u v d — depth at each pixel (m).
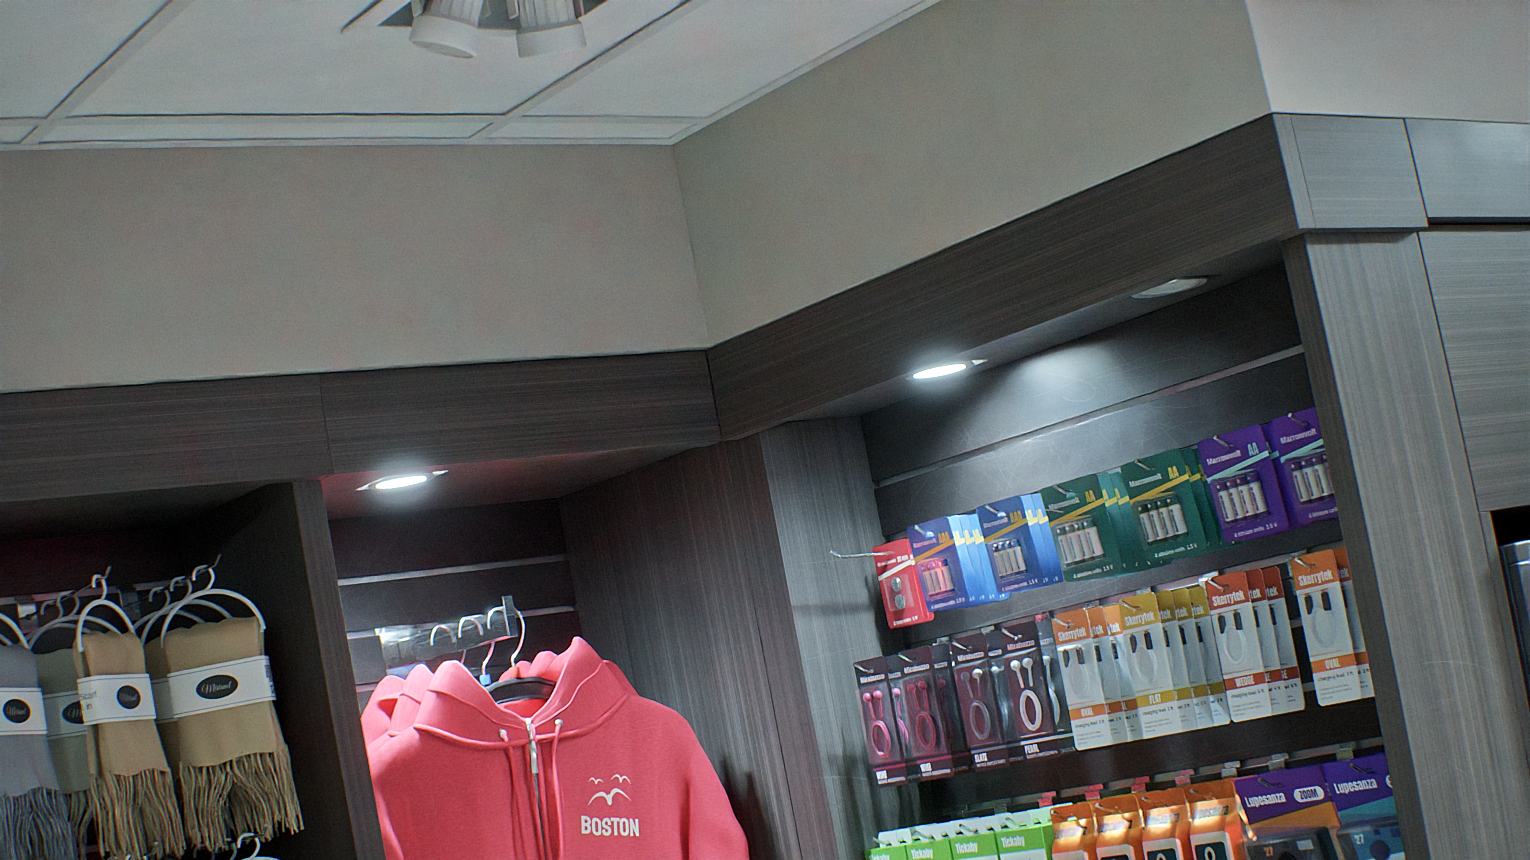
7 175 2.788
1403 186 2.657
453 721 3.194
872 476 3.418
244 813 3.068
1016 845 3.036
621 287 3.277
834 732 3.290
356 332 3.025
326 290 3.012
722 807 3.350
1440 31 2.764
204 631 2.985
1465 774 2.540
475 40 2.596
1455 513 2.619
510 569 3.645
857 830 3.278
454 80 2.907
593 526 3.651
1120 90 2.715
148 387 2.859
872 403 3.338
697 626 3.463
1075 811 2.971
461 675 3.210
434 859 3.168
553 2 2.655
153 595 3.132
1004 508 3.025
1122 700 2.970
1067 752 3.014
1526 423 2.733
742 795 3.409
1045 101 2.809
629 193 3.318
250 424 2.929
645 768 3.310
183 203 2.919
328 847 2.987
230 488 3.022
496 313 3.152
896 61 3.005
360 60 2.759
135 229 2.874
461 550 3.602
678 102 3.185
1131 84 2.701
